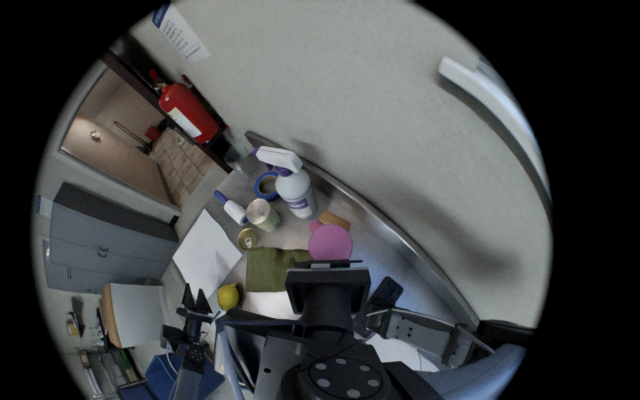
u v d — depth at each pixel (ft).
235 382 0.195
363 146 0.772
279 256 1.617
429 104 0.275
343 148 0.932
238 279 1.751
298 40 0.331
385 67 0.271
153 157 9.827
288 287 0.617
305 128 1.024
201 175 6.641
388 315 0.820
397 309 0.770
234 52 0.531
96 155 2.358
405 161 0.609
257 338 0.335
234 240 1.870
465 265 0.638
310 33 0.273
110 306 2.802
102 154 2.773
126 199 3.737
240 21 0.255
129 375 4.401
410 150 0.529
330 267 0.633
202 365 0.922
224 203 1.901
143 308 4.315
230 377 0.202
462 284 0.762
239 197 1.990
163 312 5.255
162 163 8.647
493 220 0.297
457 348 0.311
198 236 2.035
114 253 3.316
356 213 1.473
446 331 0.427
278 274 1.602
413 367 0.997
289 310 1.536
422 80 0.216
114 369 3.529
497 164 0.169
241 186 2.024
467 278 0.669
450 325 0.413
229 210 1.789
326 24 0.202
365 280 0.528
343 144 0.894
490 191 0.257
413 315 0.717
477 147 0.218
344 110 0.626
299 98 0.747
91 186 2.139
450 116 0.239
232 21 0.253
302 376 0.169
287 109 0.931
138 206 4.364
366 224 1.488
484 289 0.507
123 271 3.944
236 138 2.633
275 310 1.571
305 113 0.857
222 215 2.003
